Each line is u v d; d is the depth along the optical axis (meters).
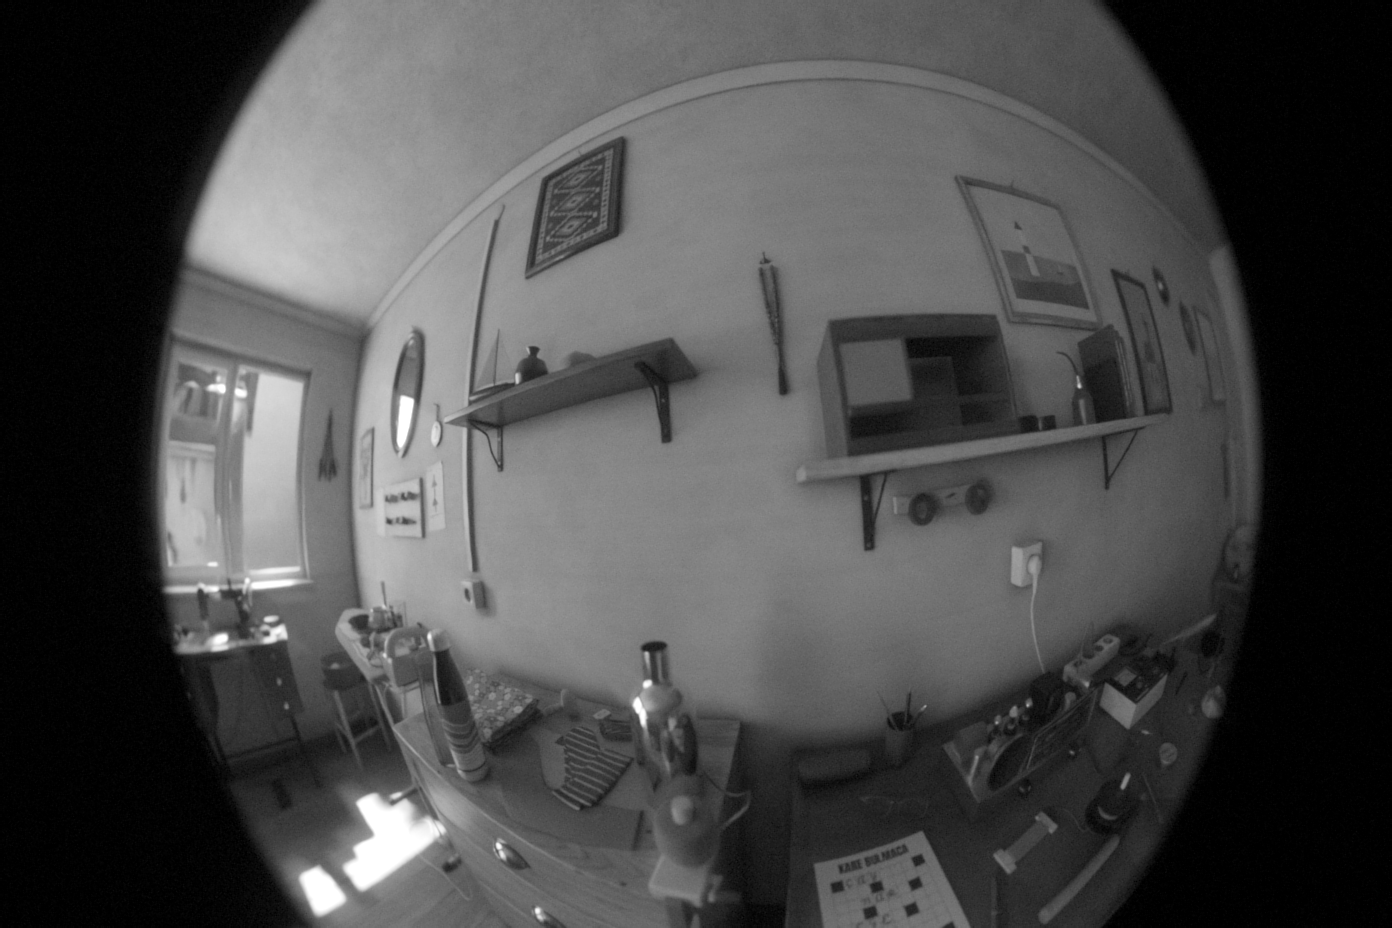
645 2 0.412
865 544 0.576
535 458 0.774
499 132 0.685
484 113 0.586
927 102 0.552
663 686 0.415
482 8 0.247
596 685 0.703
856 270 0.608
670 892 0.213
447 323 0.941
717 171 0.699
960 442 0.379
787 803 0.574
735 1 0.428
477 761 0.361
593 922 0.265
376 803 0.510
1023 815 0.173
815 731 0.577
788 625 0.608
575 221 0.791
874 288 0.597
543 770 0.431
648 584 0.682
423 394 0.958
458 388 0.886
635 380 0.651
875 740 0.530
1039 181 0.446
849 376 0.427
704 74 0.677
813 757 0.536
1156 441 0.295
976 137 0.510
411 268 1.063
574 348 0.762
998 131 0.481
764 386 0.645
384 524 1.032
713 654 0.641
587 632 0.714
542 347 0.790
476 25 0.287
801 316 0.633
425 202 0.788
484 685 0.587
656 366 0.595
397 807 0.581
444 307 0.960
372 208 0.627
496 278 0.874
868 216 0.603
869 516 0.578
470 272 0.926
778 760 0.590
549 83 0.589
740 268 0.670
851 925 0.167
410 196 0.714
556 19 0.389
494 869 0.326
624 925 0.250
